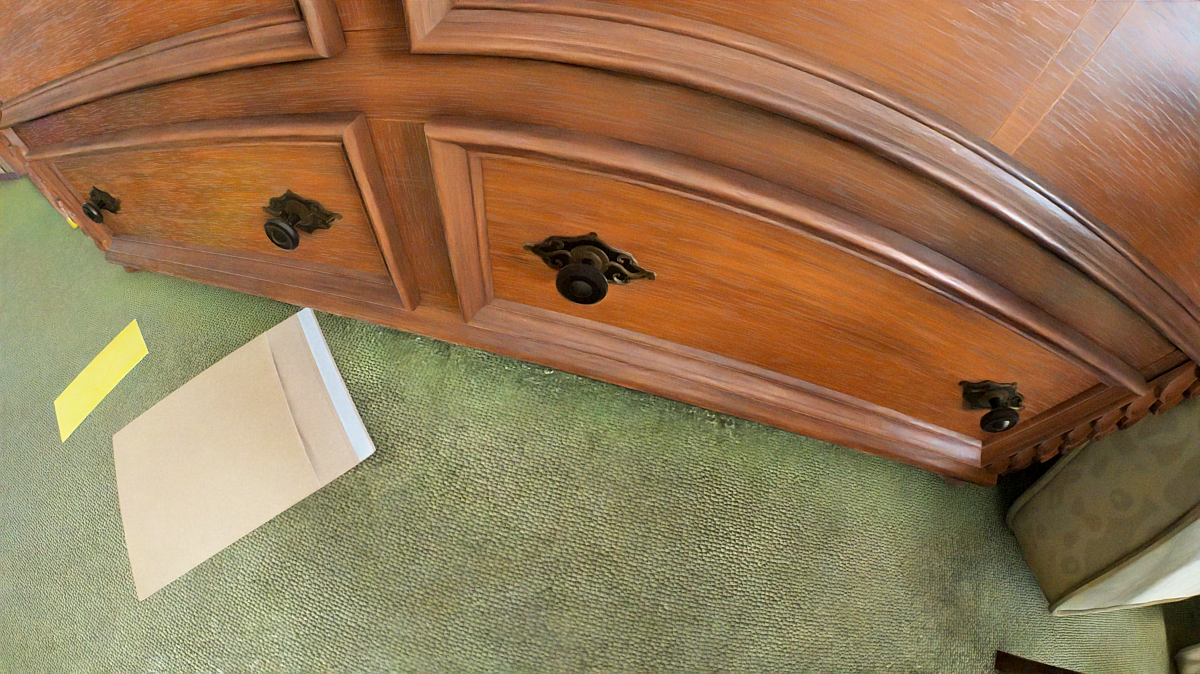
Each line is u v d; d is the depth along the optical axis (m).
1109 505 0.221
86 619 0.310
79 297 0.551
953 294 0.203
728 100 0.174
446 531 0.402
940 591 0.357
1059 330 0.170
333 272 0.407
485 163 0.254
